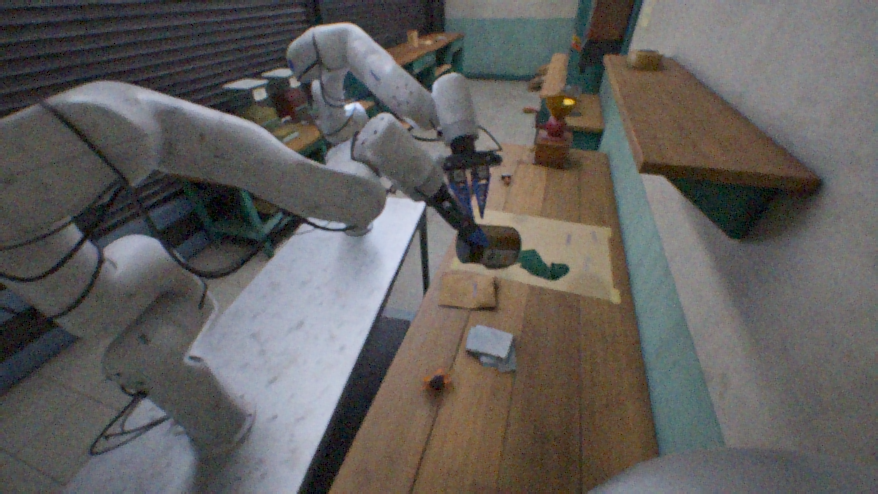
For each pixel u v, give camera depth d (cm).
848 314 34.0
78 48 183.5
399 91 63.8
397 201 137.9
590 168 164.8
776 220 46.5
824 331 36.2
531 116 514.6
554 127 159.5
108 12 193.3
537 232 123.5
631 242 108.8
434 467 64.0
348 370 77.4
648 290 86.8
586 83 268.3
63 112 27.0
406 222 125.4
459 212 52.7
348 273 103.7
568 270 106.5
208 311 57.2
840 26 42.1
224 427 63.1
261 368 78.3
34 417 163.4
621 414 71.0
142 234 222.2
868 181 34.6
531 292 99.7
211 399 58.7
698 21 89.1
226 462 62.8
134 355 46.6
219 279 238.9
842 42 41.3
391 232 120.5
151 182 231.4
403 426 70.1
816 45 45.5
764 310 45.5
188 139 35.7
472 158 66.5
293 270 105.4
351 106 101.3
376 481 62.4
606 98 222.4
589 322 90.4
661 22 125.1
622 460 64.2
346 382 75.6
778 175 41.1
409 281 232.7
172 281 51.9
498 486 61.4
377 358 148.7
